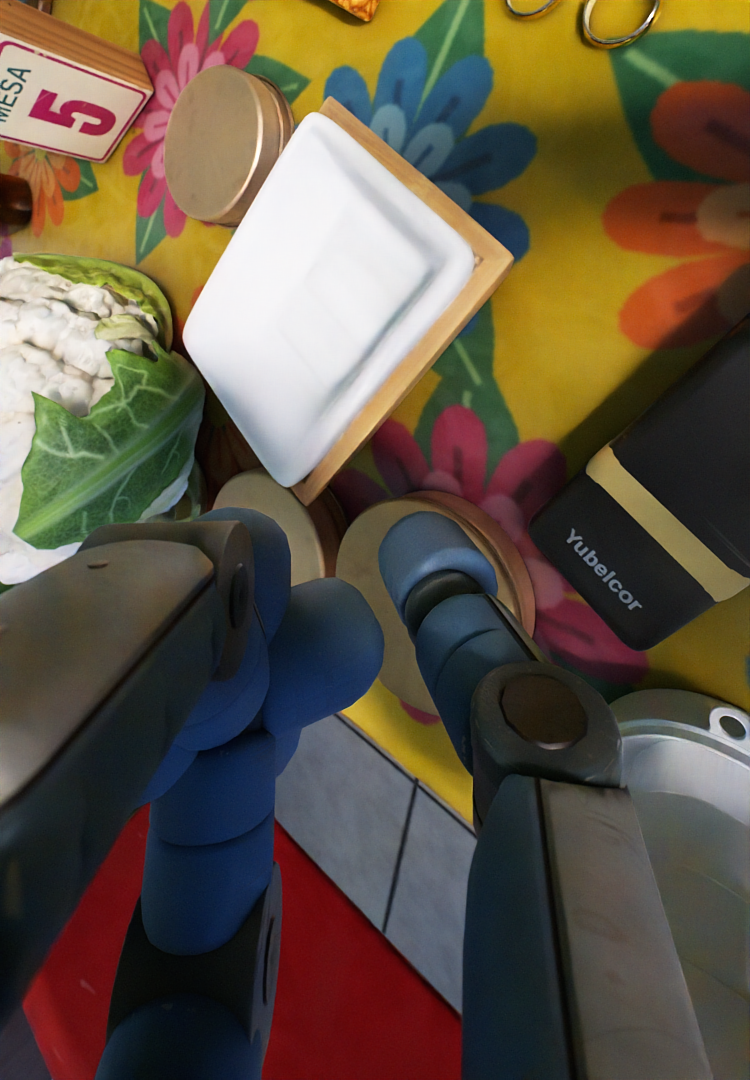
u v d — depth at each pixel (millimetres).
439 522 135
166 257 323
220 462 296
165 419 240
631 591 156
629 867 63
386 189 172
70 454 214
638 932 57
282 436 211
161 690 51
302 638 101
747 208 157
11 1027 1405
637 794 151
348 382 213
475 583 117
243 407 216
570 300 187
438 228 162
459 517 191
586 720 79
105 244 363
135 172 341
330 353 220
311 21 254
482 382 206
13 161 445
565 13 186
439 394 217
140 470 233
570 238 186
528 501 196
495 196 202
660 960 56
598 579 162
